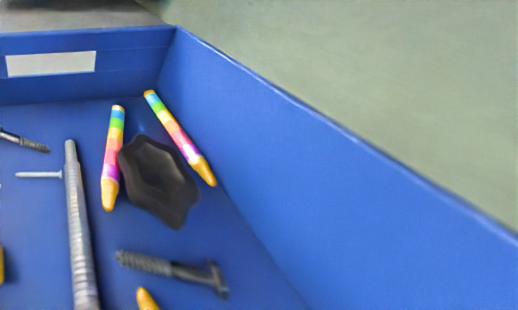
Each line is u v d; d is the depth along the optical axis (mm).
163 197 124
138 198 127
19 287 114
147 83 234
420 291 72
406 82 175
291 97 108
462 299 65
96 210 145
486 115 143
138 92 240
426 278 71
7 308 107
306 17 242
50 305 108
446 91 157
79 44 197
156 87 237
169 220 118
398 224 76
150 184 132
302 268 106
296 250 108
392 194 77
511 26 135
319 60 231
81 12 539
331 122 94
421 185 71
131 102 237
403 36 176
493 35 140
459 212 65
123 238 131
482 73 144
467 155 150
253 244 127
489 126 142
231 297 109
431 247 70
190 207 122
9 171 170
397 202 76
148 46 204
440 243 68
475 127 147
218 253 124
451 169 156
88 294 103
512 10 134
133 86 235
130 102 237
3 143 194
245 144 134
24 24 474
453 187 156
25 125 212
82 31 192
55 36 190
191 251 125
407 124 175
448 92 157
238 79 136
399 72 178
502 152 138
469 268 64
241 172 137
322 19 228
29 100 235
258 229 128
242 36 323
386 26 185
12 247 128
